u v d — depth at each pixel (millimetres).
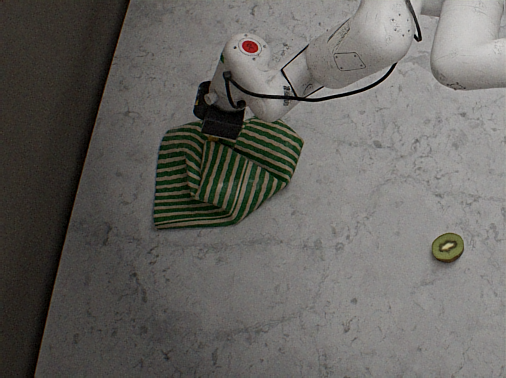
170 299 1041
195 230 1106
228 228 1108
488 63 720
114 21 1450
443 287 1056
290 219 1118
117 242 1092
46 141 1164
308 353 999
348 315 1031
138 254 1081
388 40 758
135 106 1239
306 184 1153
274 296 1046
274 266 1073
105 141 1198
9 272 1029
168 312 1029
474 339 1012
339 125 1218
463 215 1123
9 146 1053
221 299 1042
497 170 1169
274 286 1055
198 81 1271
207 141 1118
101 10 1391
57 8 1217
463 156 1184
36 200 1122
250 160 1147
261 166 1145
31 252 1095
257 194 1095
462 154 1186
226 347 1002
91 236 1097
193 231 1104
